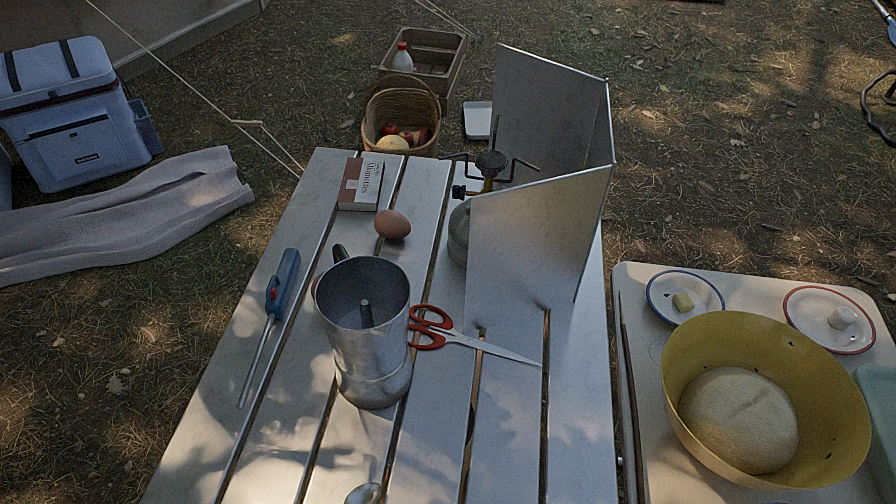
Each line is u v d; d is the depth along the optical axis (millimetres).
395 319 558
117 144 2034
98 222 1935
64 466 1401
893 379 759
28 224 1933
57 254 1832
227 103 2503
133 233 1933
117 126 2040
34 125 1890
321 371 702
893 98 2592
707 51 2899
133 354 1618
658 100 2578
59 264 1805
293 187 2127
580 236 679
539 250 670
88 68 1887
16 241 1820
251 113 2453
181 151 2264
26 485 1368
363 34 2961
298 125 2398
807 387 752
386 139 2116
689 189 2157
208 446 635
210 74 2657
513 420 662
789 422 705
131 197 2008
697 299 914
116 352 1626
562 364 715
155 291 1779
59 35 2313
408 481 612
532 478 617
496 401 679
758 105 2563
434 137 2066
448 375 702
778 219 2046
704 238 1978
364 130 2138
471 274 657
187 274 1829
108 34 2451
